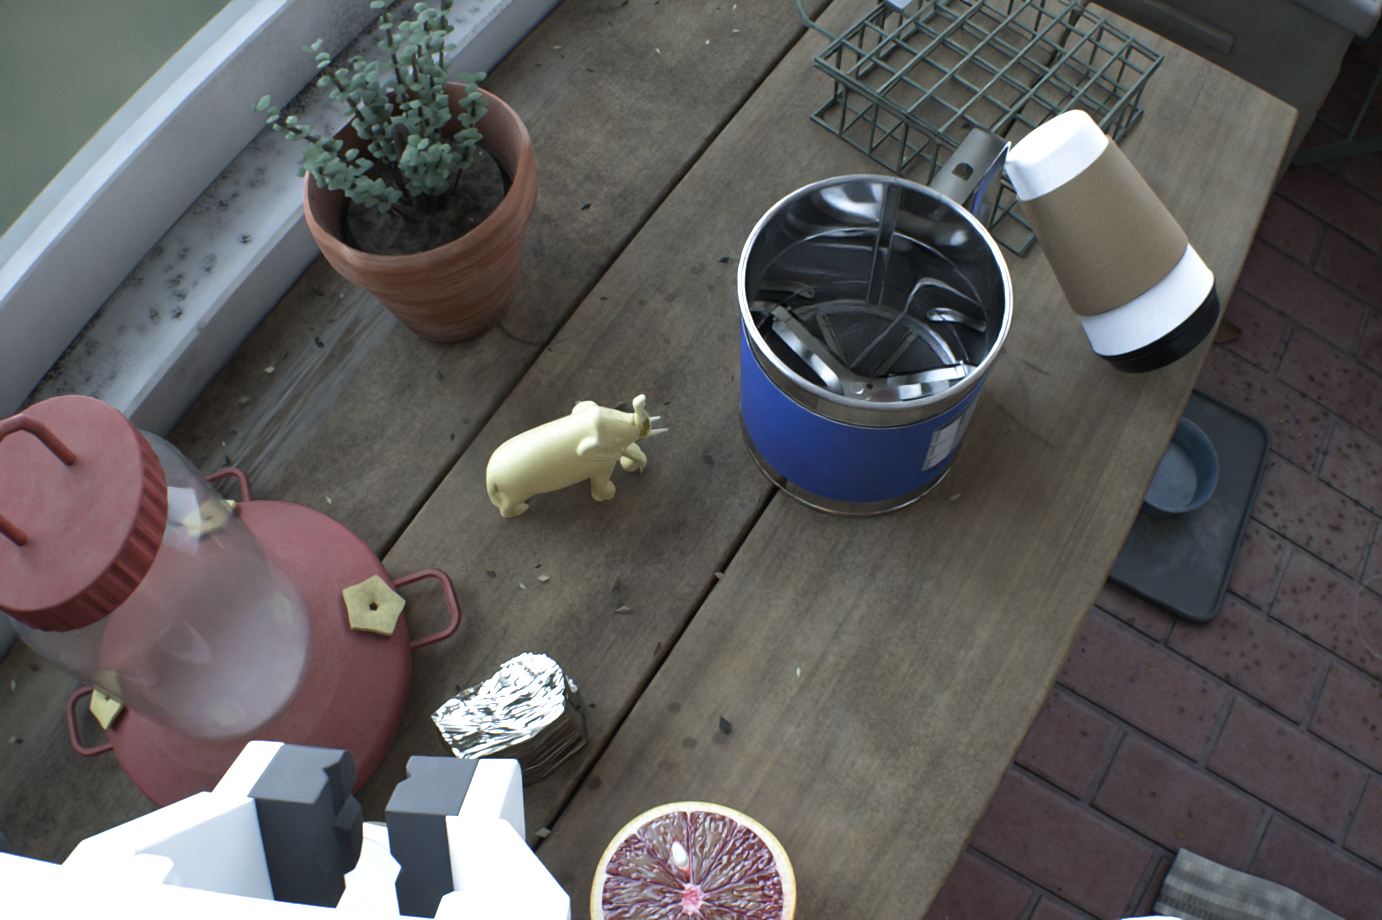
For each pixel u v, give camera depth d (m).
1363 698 1.224
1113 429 0.497
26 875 0.098
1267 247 1.511
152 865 0.115
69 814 0.429
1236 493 1.341
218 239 0.519
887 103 0.524
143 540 0.301
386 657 0.437
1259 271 1.491
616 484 0.492
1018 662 0.453
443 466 0.498
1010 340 0.518
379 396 0.513
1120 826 1.180
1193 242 0.541
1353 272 1.490
